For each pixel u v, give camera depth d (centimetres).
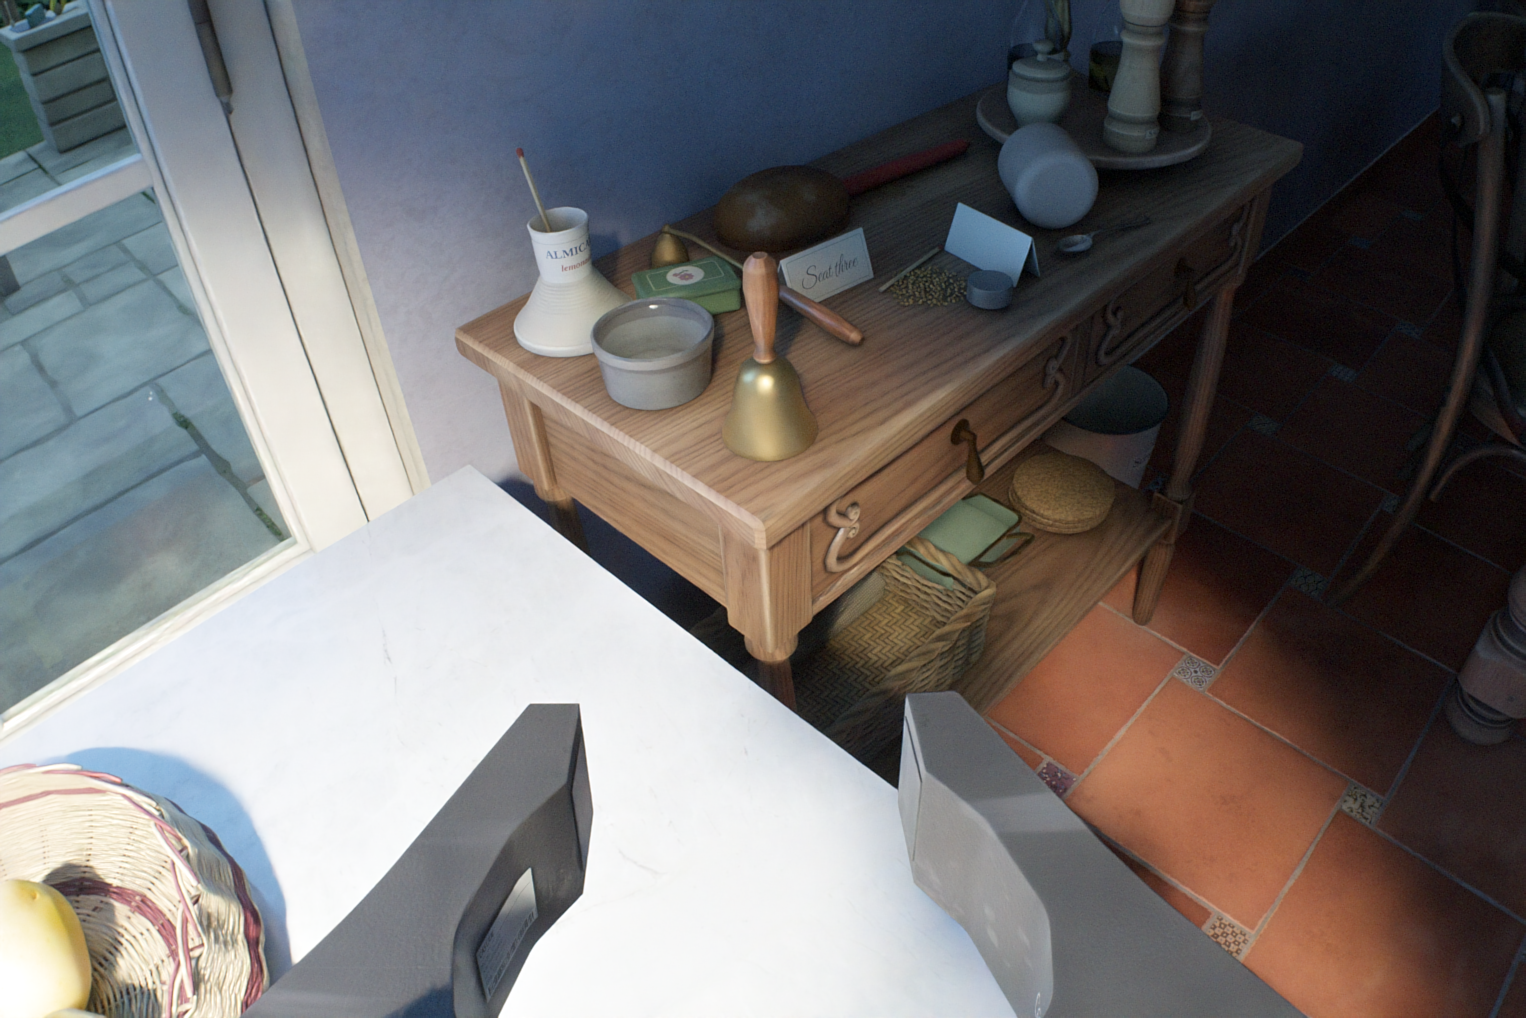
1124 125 100.3
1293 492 187.8
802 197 93.8
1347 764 143.1
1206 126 107.1
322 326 84.1
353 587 75.7
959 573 127.0
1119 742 149.3
